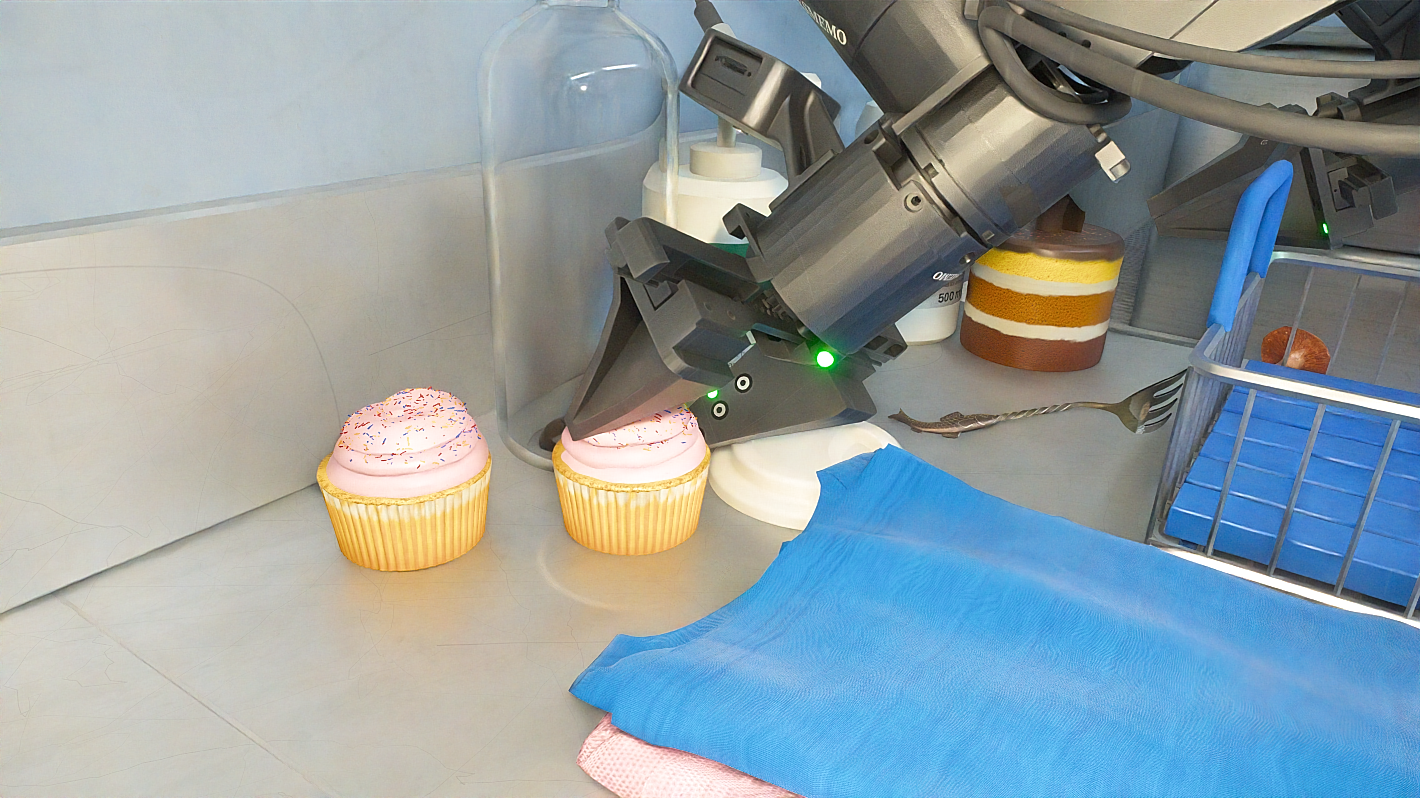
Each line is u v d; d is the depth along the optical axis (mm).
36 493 315
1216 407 457
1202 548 358
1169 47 203
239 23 351
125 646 306
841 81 732
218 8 343
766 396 386
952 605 301
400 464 333
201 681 291
